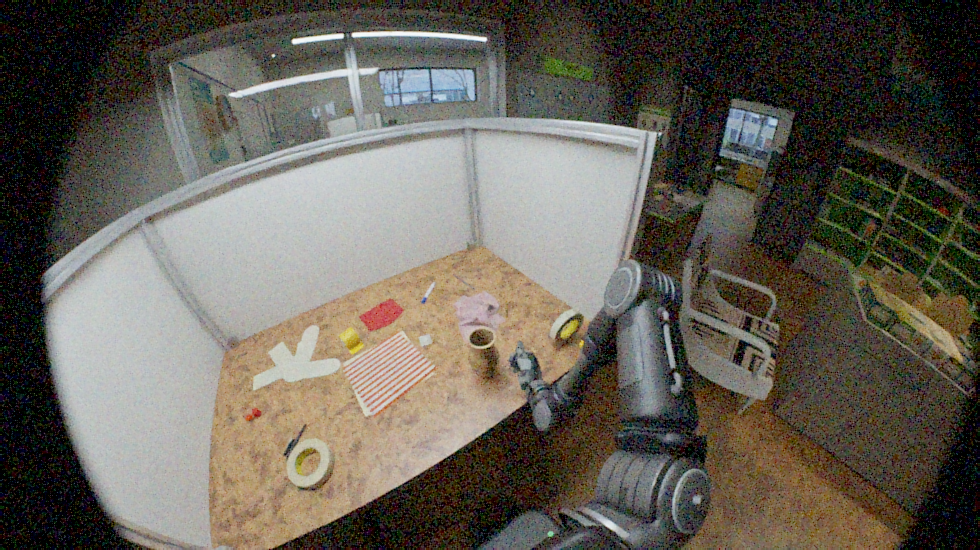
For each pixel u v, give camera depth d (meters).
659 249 2.184
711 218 4.051
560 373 0.759
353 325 0.911
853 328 0.767
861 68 1.178
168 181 0.511
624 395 0.254
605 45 1.501
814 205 2.379
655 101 2.208
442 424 0.623
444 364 0.785
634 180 0.564
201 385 0.523
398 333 0.885
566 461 1.184
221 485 0.367
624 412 0.241
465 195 1.237
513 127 0.812
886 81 0.986
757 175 5.953
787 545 0.594
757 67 2.247
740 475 0.972
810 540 0.557
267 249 0.762
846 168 1.823
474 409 0.663
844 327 0.860
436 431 0.606
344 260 0.995
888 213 1.393
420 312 0.980
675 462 0.177
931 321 0.472
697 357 1.374
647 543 0.131
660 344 0.256
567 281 0.965
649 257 2.866
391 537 0.841
